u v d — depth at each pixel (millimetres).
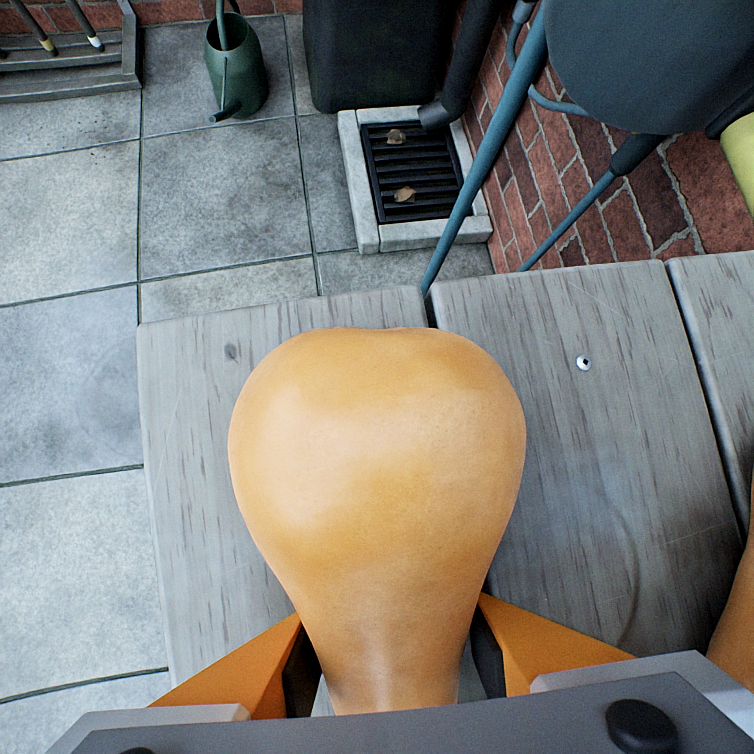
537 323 149
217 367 137
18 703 806
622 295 154
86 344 979
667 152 489
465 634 92
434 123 1035
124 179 1080
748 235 407
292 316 143
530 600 129
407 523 70
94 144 1097
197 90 1159
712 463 143
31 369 955
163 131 1121
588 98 232
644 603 131
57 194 1056
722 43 204
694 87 232
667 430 144
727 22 192
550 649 75
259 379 85
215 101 1155
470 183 365
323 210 1099
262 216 1084
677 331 153
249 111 1131
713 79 227
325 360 80
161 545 124
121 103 1132
